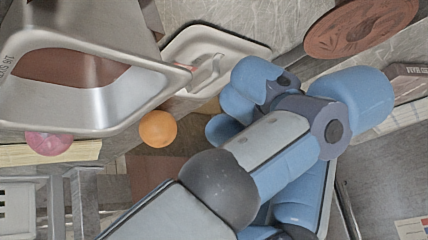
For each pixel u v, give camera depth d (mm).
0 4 325
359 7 296
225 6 394
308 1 416
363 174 2296
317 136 75
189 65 493
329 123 76
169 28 411
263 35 467
